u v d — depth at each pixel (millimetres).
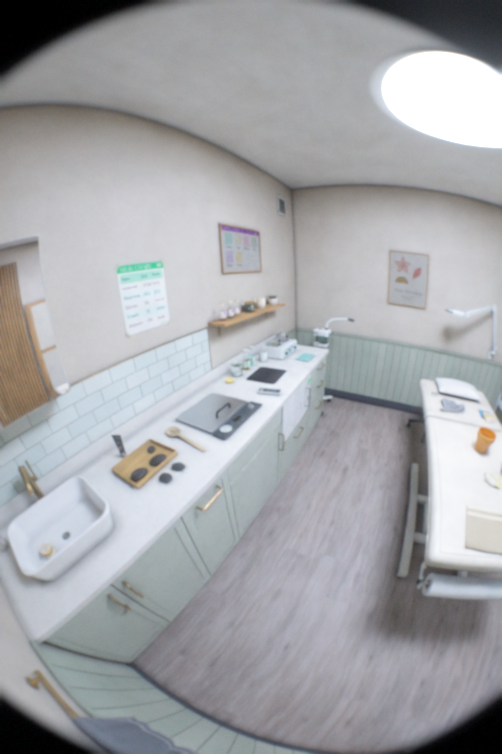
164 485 929
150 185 952
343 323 2749
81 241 776
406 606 855
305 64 345
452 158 793
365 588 1053
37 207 536
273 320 2509
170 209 1122
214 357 1791
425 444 2158
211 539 1088
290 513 1679
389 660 563
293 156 1422
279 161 1535
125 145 714
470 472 930
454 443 1158
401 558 1141
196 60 308
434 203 1573
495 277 1527
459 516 731
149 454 1095
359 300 2531
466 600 698
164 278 1242
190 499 865
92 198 730
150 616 721
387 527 1429
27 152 347
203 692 516
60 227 666
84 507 769
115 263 962
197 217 1311
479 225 1386
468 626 519
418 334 2314
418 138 742
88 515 737
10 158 297
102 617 500
